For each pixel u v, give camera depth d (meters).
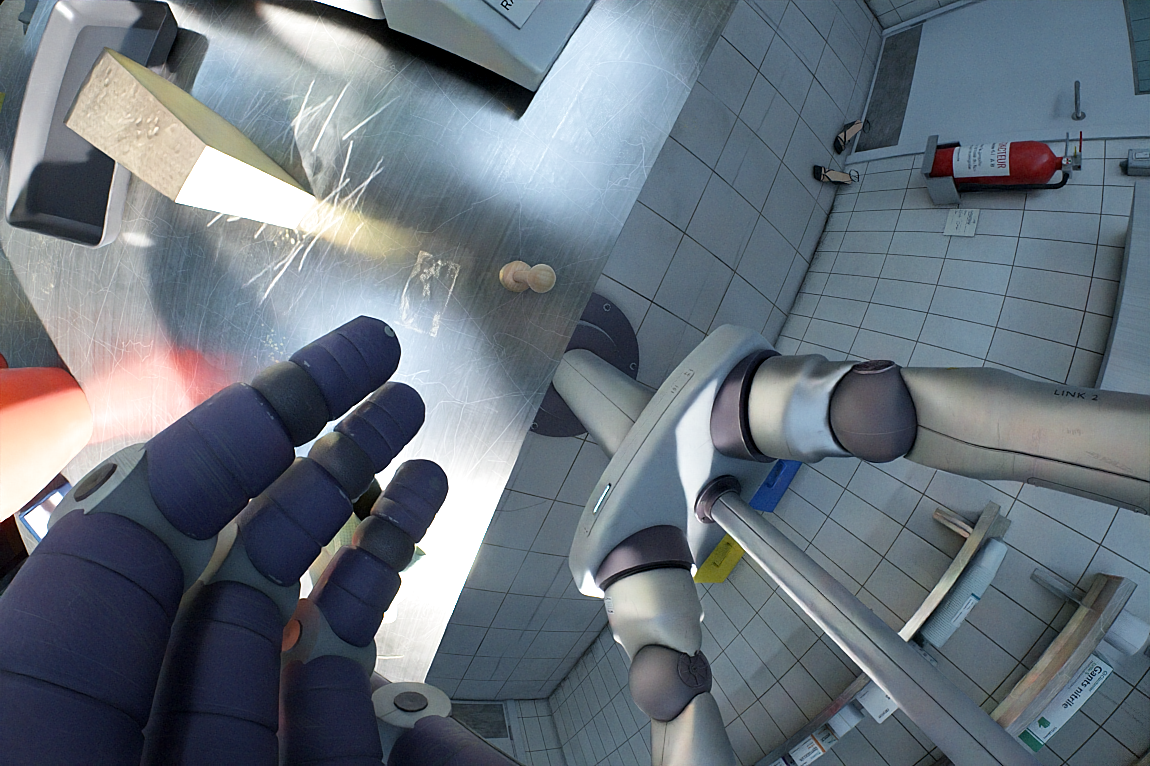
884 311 1.045
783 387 0.358
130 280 0.133
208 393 0.182
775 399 0.365
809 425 0.346
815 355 0.362
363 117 0.164
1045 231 0.515
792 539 1.129
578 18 0.147
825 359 0.365
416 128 0.178
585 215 0.233
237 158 0.093
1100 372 0.352
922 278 0.918
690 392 0.432
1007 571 0.486
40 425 0.089
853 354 1.133
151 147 0.061
